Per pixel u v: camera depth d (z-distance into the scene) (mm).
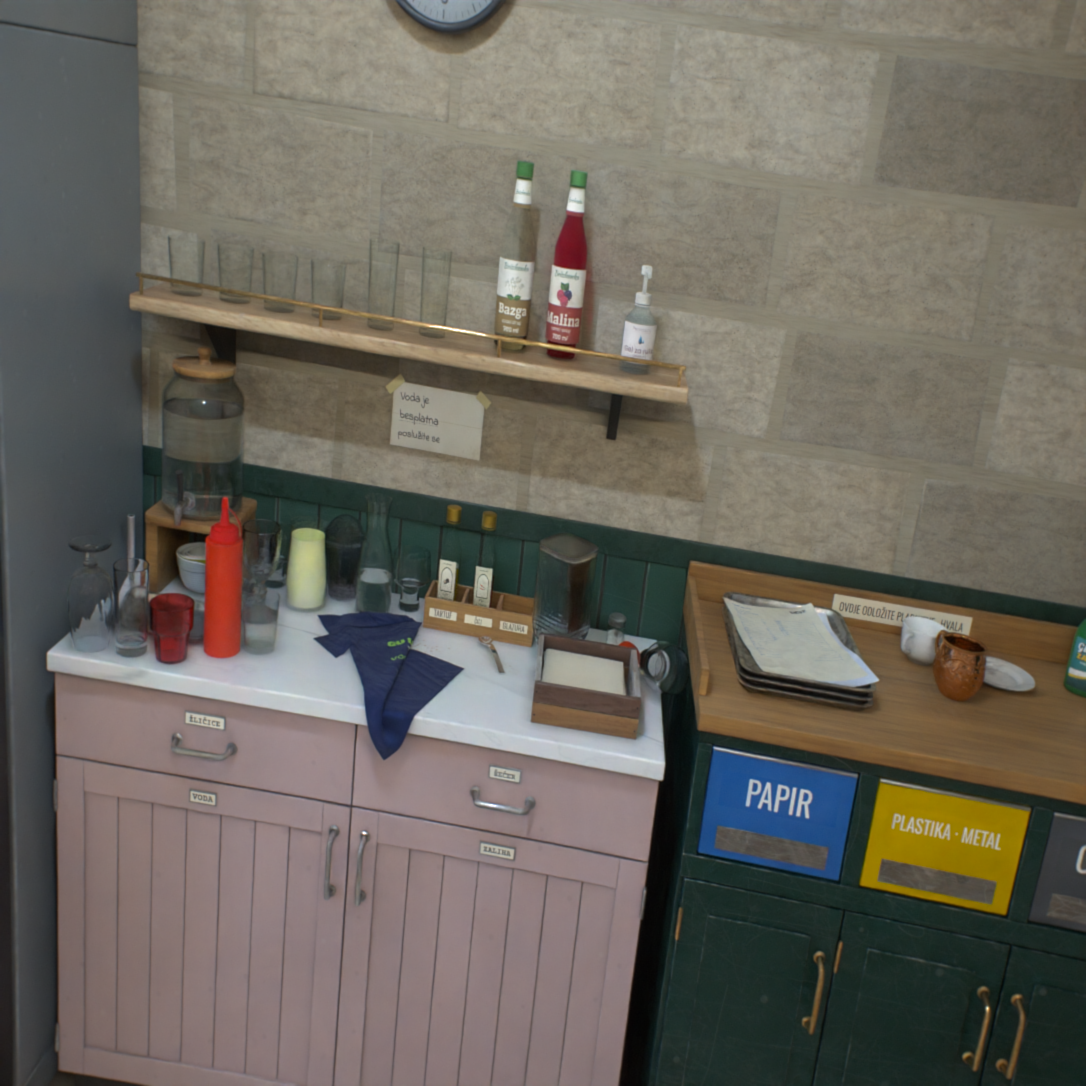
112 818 2150
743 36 2129
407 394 2368
